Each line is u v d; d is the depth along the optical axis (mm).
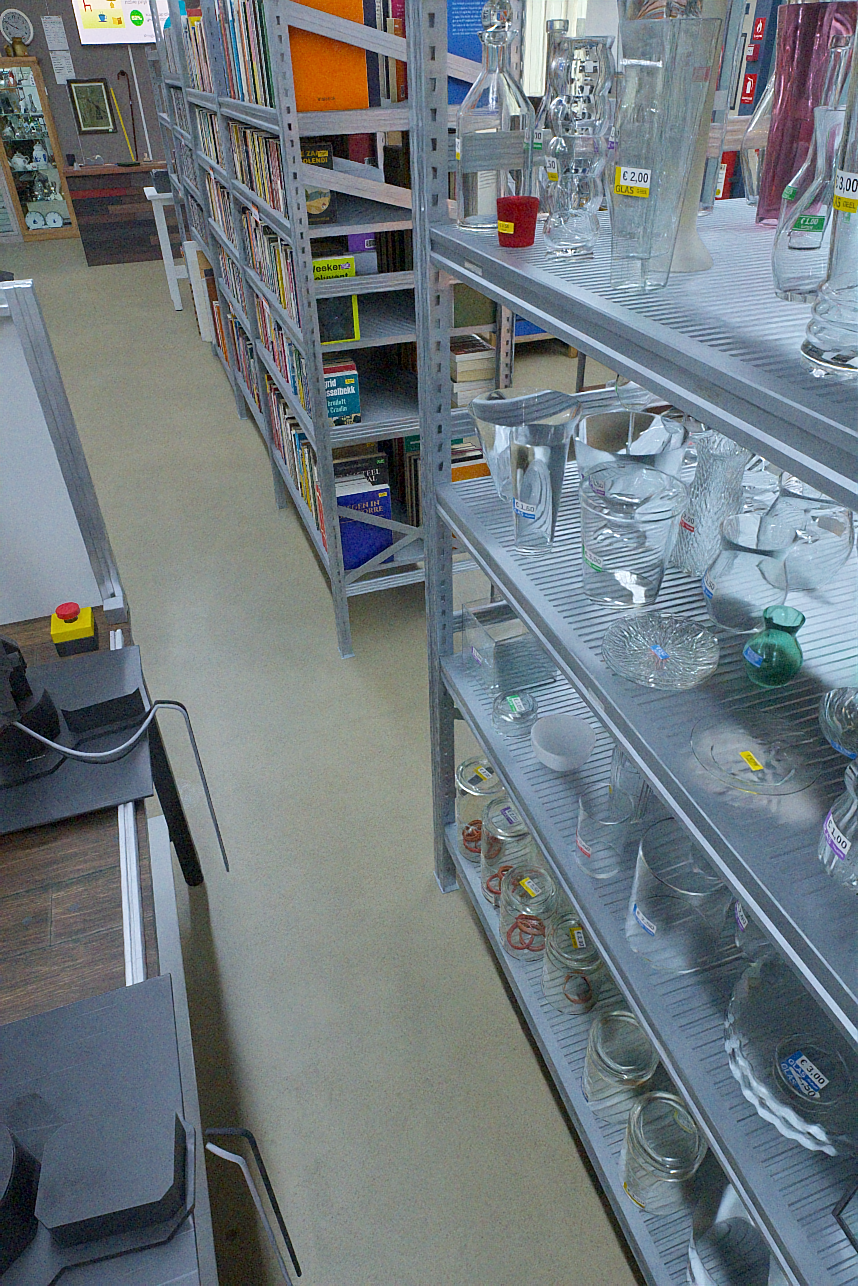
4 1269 681
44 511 1446
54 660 1440
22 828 1094
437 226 1127
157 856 1819
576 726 1336
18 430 1357
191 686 2679
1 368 1298
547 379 5058
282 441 3294
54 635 1418
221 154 3155
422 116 1044
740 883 738
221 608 3054
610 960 1076
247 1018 1748
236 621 2981
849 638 982
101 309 6799
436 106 1051
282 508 3711
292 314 2424
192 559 3359
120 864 1046
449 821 1869
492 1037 1700
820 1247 789
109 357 5688
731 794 784
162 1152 713
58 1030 862
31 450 1381
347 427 2348
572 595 1077
